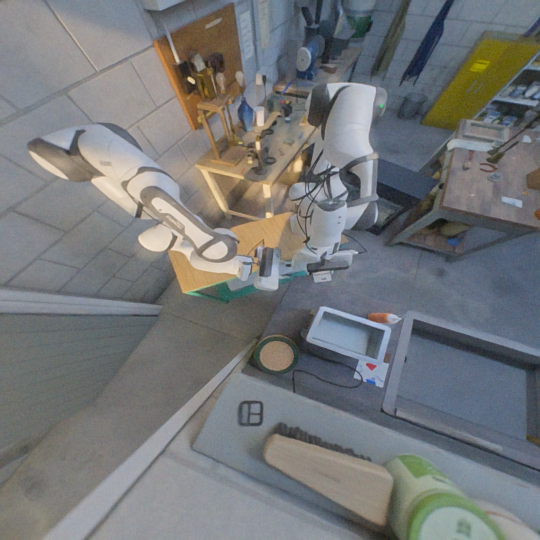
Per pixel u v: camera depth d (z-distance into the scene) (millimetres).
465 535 202
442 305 1735
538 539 219
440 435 686
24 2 538
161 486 223
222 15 1031
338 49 1921
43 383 984
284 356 732
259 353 735
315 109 476
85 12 638
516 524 232
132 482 217
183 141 1205
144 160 380
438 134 2823
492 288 1808
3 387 827
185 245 763
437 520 207
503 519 234
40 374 947
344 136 426
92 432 1336
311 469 245
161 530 184
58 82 657
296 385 711
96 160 357
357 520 256
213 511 215
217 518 209
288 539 212
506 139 1520
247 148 1454
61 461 1271
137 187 378
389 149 2668
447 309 1720
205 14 966
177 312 1692
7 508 1178
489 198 1281
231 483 256
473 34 2178
